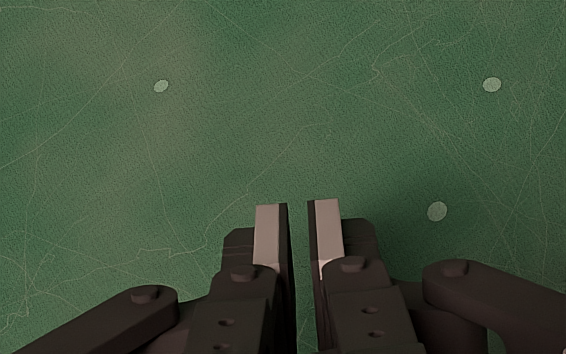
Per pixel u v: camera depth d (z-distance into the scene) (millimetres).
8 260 335
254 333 216
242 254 276
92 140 333
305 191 331
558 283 328
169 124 332
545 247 328
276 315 251
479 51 328
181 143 332
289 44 330
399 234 330
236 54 331
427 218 329
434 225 329
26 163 334
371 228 282
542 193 328
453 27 328
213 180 332
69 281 334
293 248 331
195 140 332
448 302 238
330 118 330
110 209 333
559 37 327
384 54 329
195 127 332
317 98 330
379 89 329
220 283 249
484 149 328
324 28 330
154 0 332
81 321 239
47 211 334
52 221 334
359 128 330
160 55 332
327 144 330
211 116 332
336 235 269
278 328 252
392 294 226
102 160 333
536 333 221
